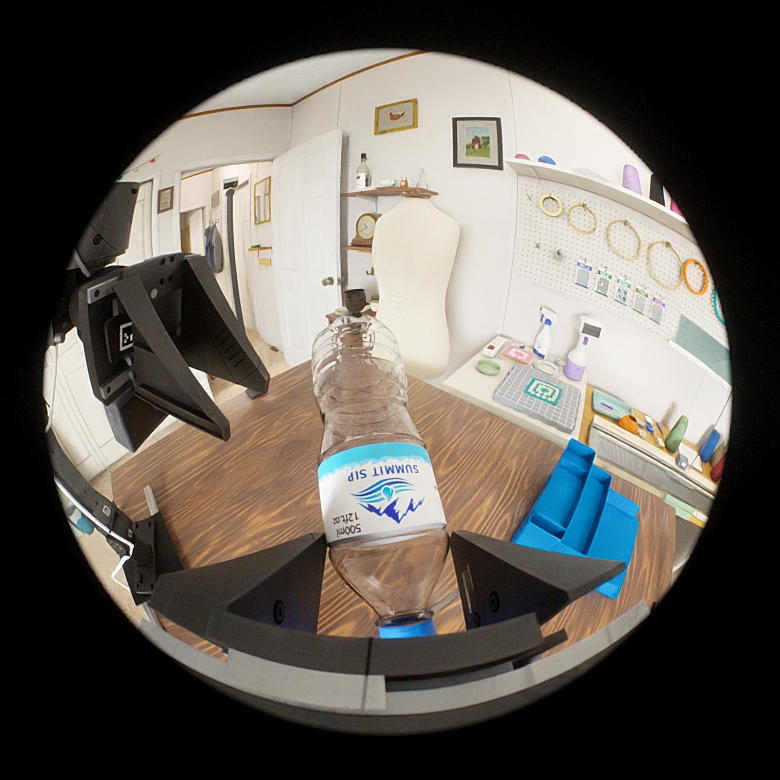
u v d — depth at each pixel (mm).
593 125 399
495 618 57
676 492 459
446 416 763
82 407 998
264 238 2254
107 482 1176
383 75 746
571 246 860
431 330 1010
